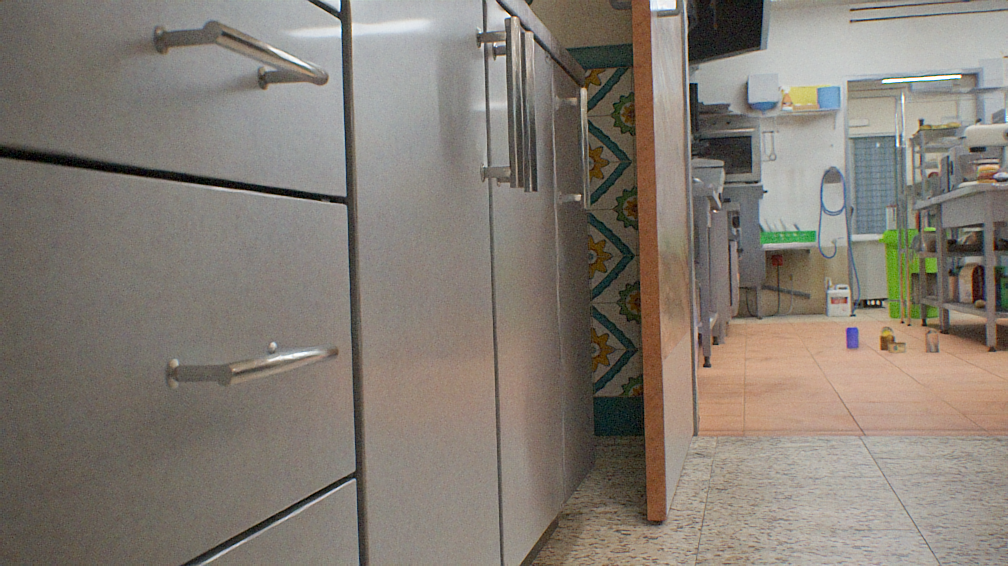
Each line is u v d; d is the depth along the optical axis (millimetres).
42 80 526
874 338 7320
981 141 6507
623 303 3512
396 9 1070
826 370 5357
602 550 2125
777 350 6616
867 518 2314
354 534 916
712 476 2819
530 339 1674
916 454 3035
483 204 1400
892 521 2280
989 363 5440
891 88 15439
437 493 1159
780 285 10610
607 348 3524
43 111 526
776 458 3043
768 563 1996
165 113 637
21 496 502
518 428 1569
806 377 5074
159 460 619
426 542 1115
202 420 669
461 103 1306
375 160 996
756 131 10025
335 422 882
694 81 10738
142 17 615
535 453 1686
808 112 10408
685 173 3459
